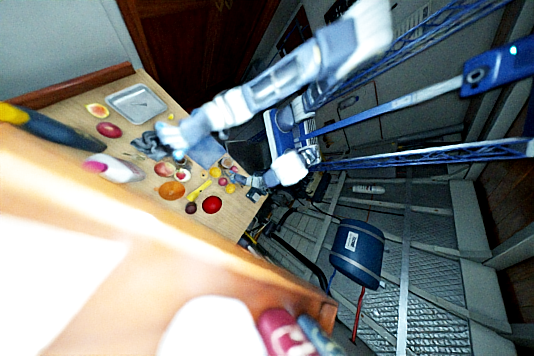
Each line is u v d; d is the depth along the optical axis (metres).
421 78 1.118
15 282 0.055
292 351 0.159
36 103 0.364
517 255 0.512
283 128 0.687
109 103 0.452
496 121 0.647
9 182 0.058
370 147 1.513
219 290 0.159
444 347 0.610
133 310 0.109
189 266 0.137
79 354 0.092
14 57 0.310
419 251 0.866
